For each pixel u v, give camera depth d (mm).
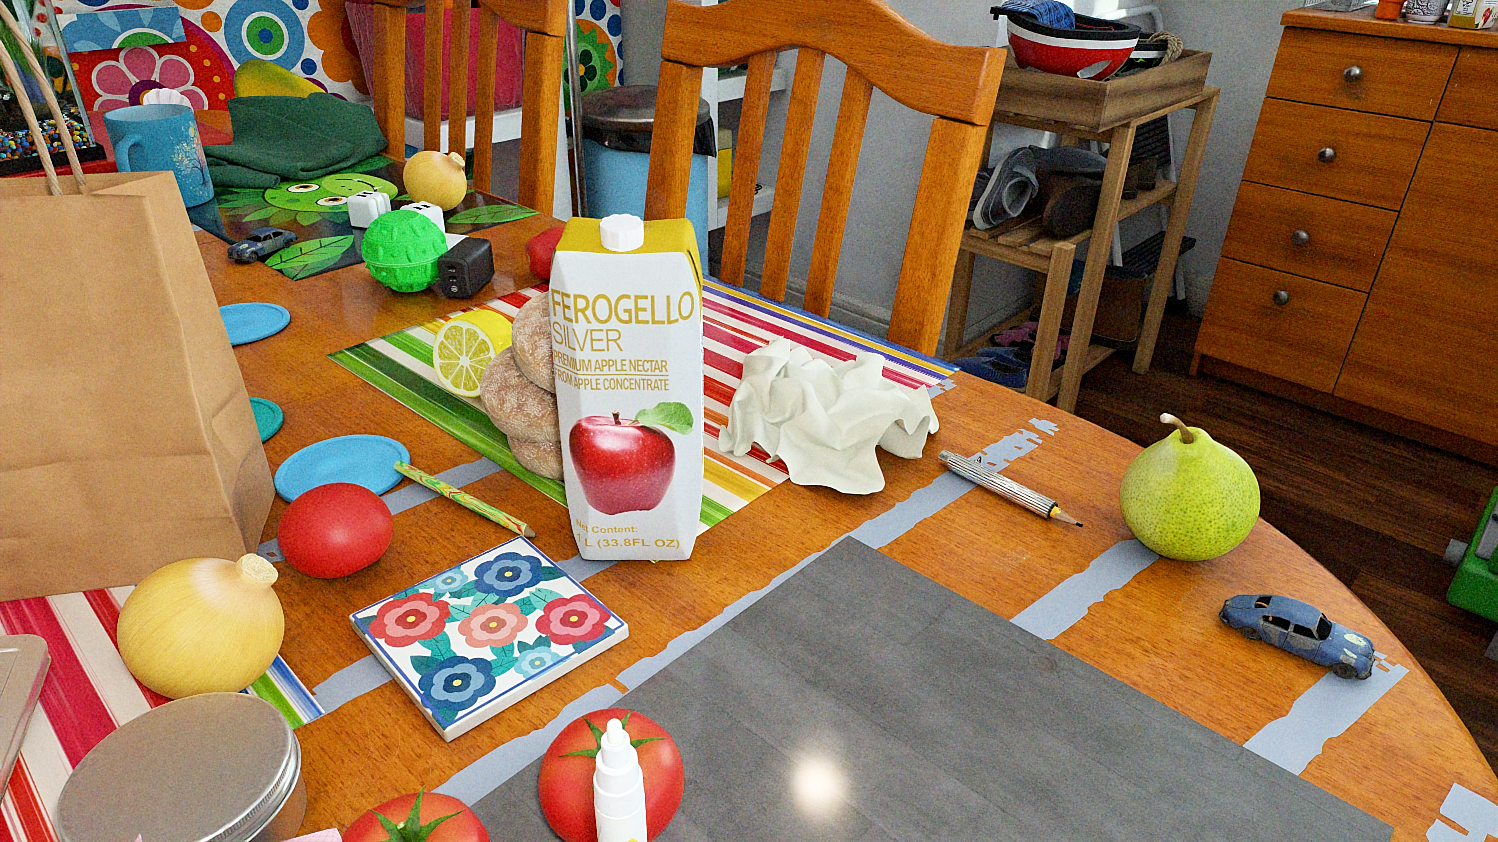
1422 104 1882
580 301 466
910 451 647
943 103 781
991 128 1999
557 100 1157
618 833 291
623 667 484
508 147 2030
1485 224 1882
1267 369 2265
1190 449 524
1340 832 407
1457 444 2104
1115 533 591
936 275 816
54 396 477
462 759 432
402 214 873
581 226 488
